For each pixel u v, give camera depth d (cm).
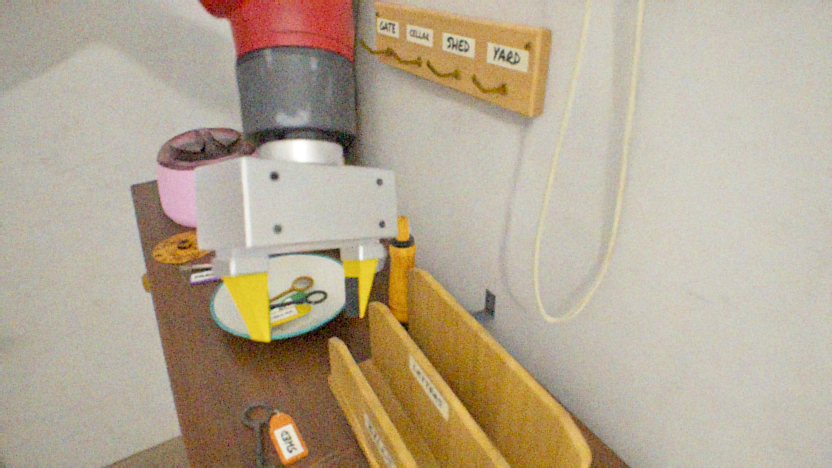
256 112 32.1
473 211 57.3
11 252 92.5
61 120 88.0
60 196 92.8
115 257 103.1
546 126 43.6
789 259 29.0
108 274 103.7
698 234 33.9
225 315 56.0
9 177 87.6
